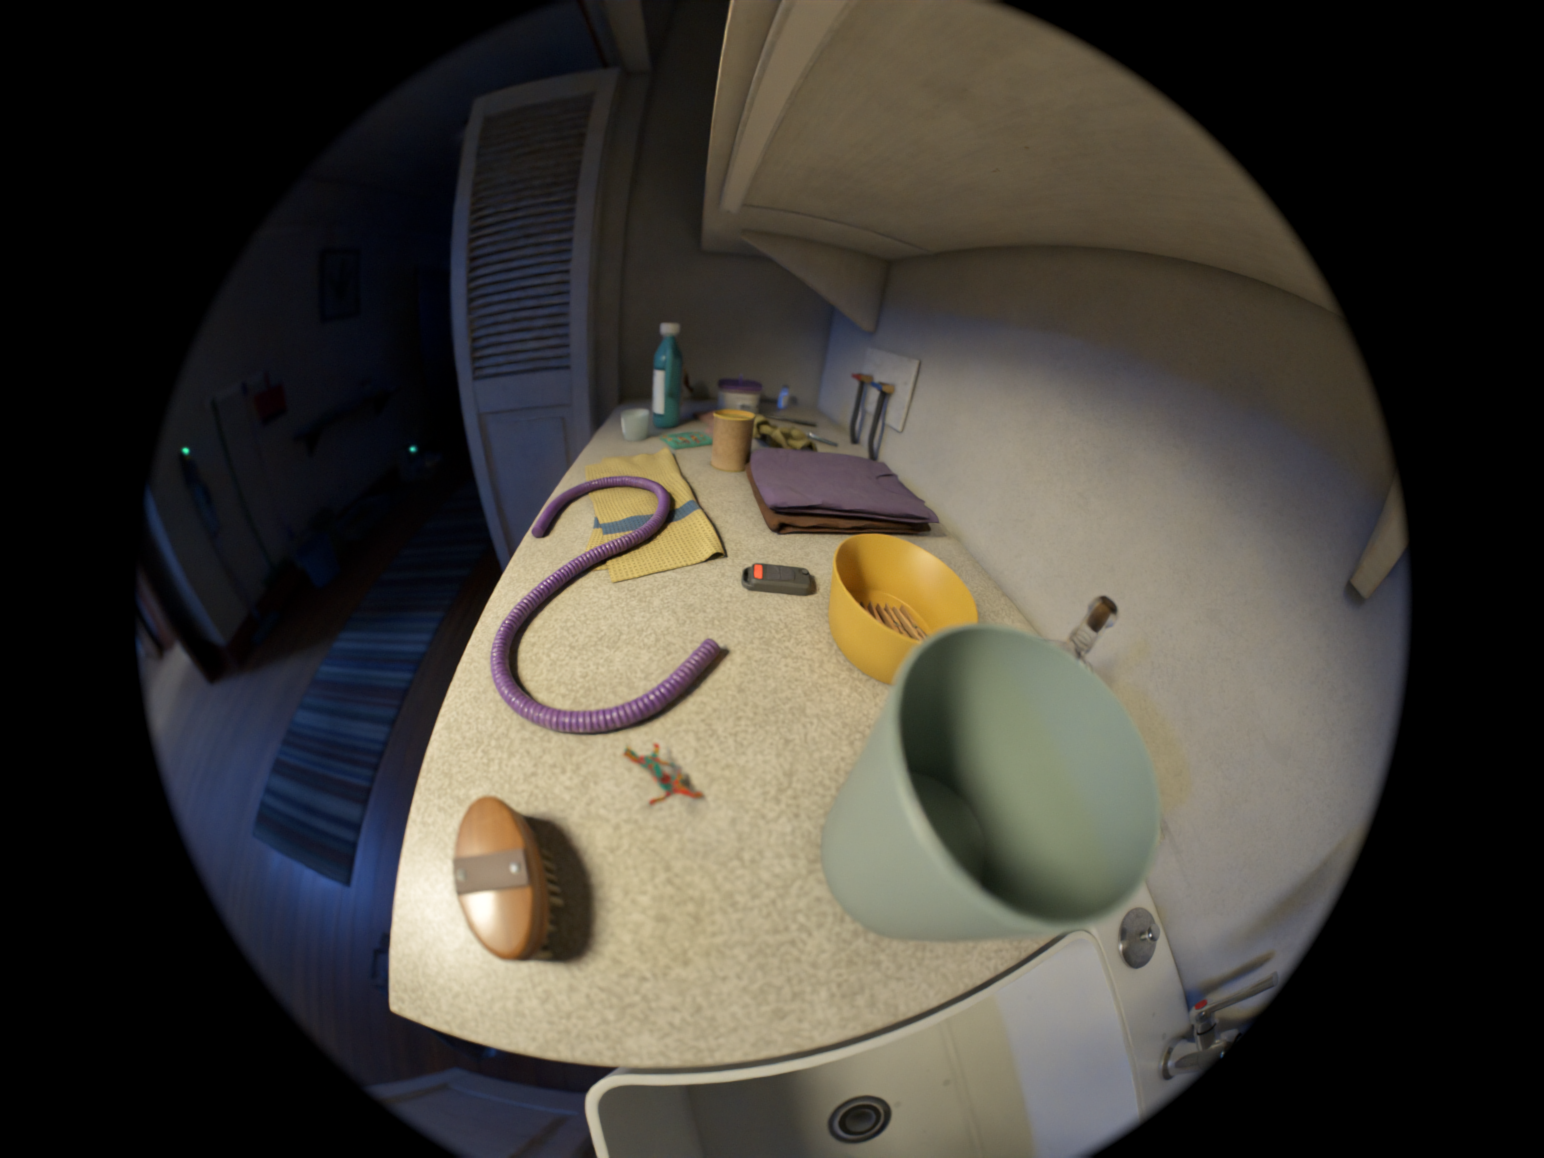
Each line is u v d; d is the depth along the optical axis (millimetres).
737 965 154
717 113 156
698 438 765
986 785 227
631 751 226
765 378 1147
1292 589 111
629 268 818
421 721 999
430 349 2247
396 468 2312
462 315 666
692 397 1147
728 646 346
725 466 653
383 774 796
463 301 639
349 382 1438
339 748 771
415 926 111
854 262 658
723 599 395
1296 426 82
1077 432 338
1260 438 123
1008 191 196
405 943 98
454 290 606
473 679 267
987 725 215
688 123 509
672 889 185
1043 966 207
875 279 691
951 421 576
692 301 933
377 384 1781
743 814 231
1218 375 146
